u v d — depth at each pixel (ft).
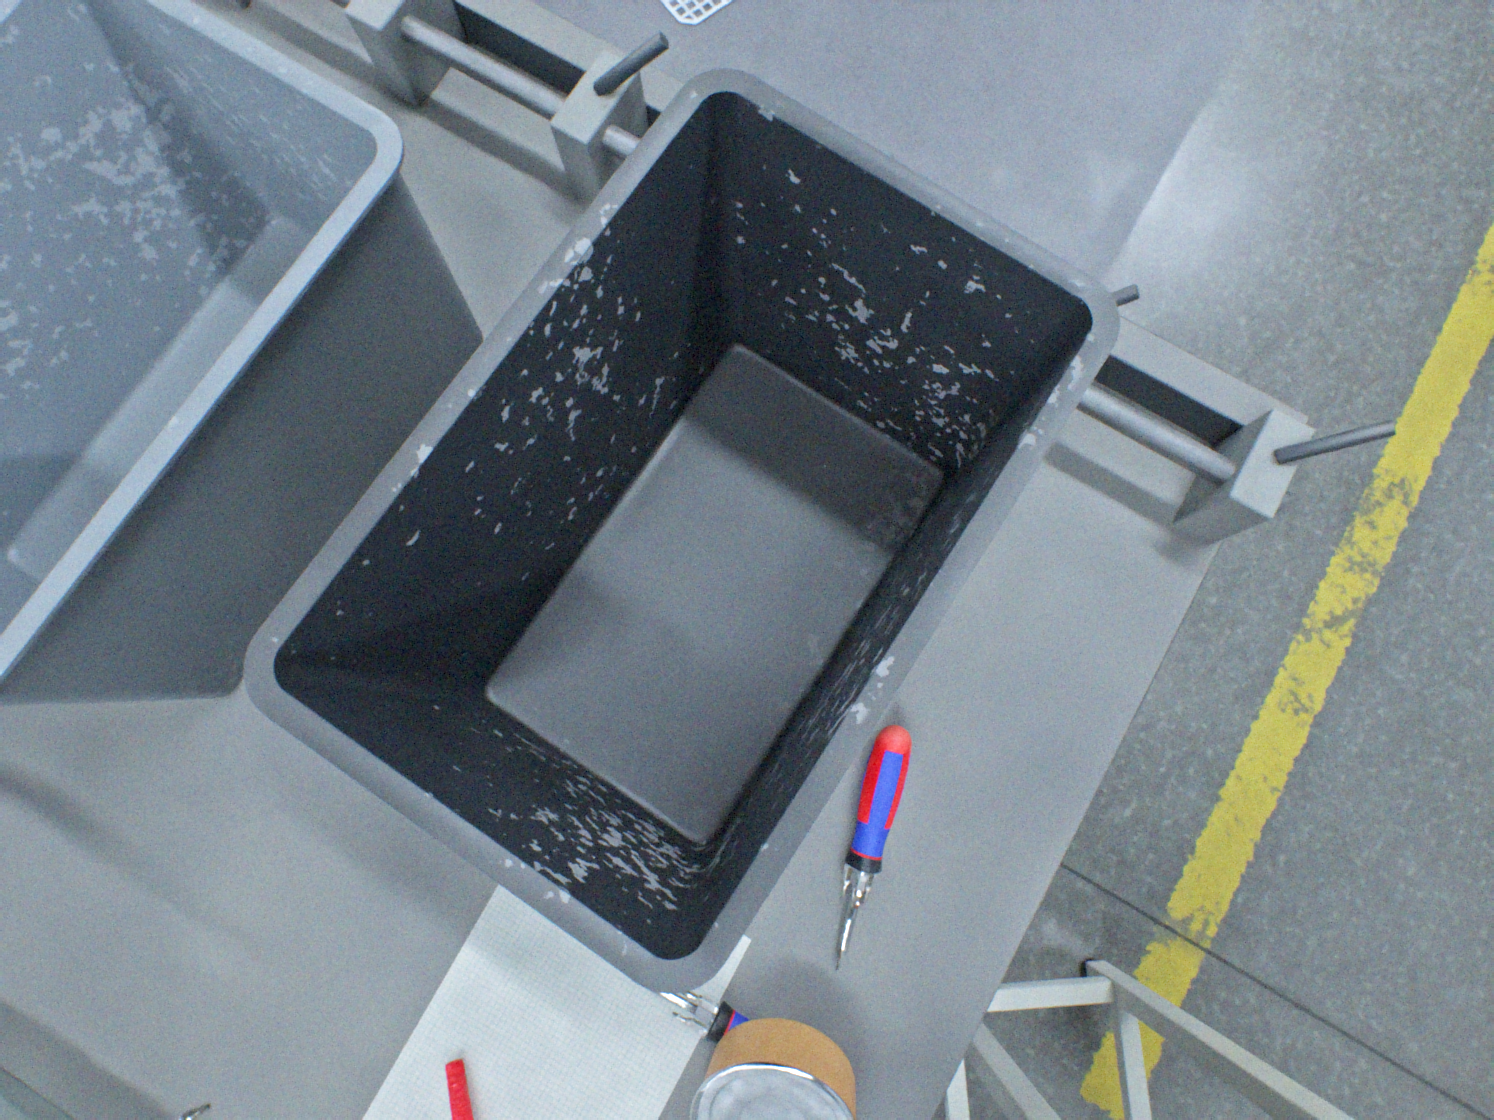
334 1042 2.229
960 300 1.776
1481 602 5.431
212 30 1.794
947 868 2.326
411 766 1.462
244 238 2.579
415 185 2.678
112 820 2.323
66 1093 2.199
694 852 2.225
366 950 2.270
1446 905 5.095
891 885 2.316
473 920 2.287
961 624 2.448
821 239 1.879
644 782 2.342
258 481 1.964
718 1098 2.018
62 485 2.468
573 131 2.369
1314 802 5.194
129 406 2.517
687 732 2.367
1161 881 5.100
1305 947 5.042
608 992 2.258
